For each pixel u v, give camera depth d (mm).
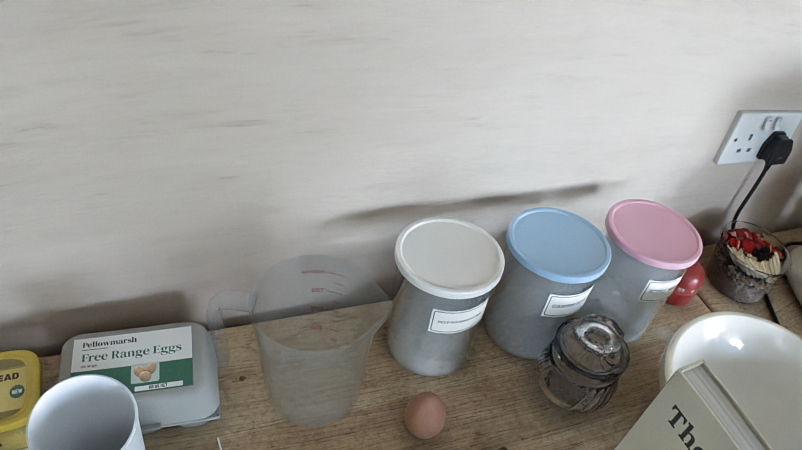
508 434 606
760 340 622
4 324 570
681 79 644
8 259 518
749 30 622
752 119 724
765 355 624
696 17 586
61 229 518
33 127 441
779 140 752
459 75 546
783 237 939
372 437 584
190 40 441
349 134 552
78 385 443
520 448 595
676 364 600
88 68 426
